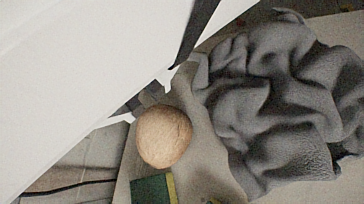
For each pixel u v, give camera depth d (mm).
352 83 147
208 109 286
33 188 290
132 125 404
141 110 92
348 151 157
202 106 313
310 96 162
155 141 219
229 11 57
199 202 245
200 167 268
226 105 221
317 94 159
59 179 341
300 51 192
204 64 253
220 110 222
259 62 237
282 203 187
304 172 153
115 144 499
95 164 431
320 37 235
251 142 229
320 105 158
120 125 520
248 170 182
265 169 193
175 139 223
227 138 223
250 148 221
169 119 226
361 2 968
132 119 91
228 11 57
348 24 215
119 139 515
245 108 206
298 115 168
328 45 224
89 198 410
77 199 376
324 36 232
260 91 205
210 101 274
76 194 378
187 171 278
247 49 262
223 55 276
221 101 225
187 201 256
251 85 228
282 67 202
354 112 153
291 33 190
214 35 476
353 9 987
